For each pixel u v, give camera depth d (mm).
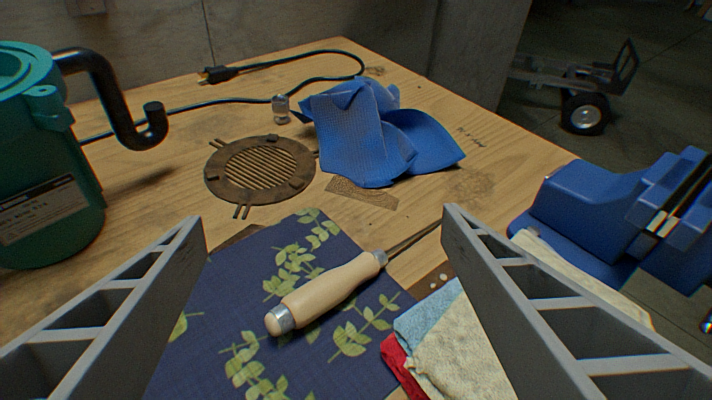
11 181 343
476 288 95
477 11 1252
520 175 569
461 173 566
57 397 56
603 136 2350
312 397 328
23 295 388
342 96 551
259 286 406
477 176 563
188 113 651
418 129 620
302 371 343
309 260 434
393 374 345
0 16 544
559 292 81
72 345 68
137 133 468
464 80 1428
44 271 409
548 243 454
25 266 402
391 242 462
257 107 676
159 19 674
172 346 354
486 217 501
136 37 667
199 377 335
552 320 74
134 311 76
